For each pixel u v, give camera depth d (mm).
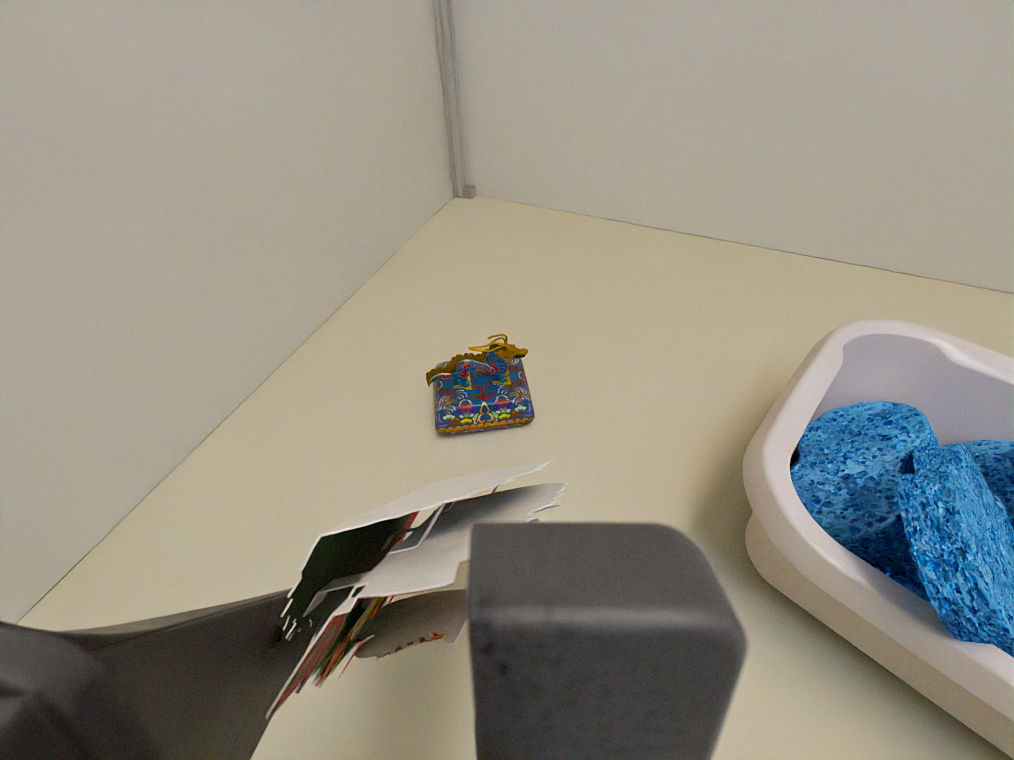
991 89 477
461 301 610
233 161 406
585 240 709
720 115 587
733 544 381
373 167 588
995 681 208
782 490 271
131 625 83
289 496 418
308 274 533
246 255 446
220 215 409
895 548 265
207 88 367
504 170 761
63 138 293
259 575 370
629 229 729
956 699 268
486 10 604
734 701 308
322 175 509
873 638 287
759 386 500
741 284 626
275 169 449
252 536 392
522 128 699
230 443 459
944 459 258
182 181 370
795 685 314
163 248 371
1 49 257
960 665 216
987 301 593
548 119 674
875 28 478
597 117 646
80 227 315
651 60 573
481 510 169
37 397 319
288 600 121
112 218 331
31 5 263
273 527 398
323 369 527
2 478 314
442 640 336
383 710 308
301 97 454
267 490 422
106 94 307
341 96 502
